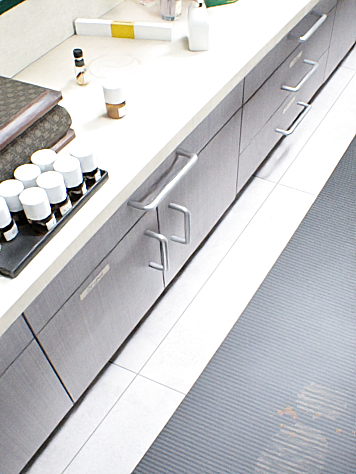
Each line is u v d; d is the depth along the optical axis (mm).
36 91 667
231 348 1076
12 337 676
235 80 841
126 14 959
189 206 1022
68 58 867
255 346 1078
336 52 1525
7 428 763
